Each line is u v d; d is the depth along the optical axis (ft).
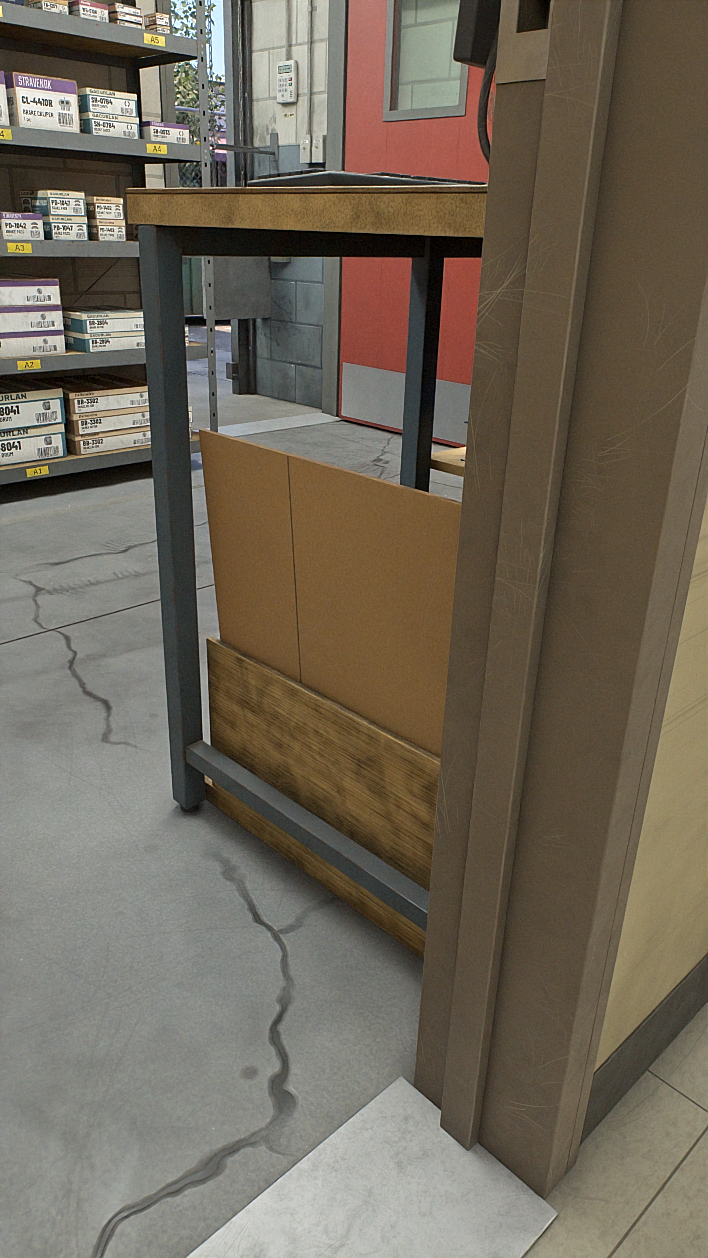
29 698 5.821
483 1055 2.868
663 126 1.749
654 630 2.109
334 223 2.875
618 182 1.842
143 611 7.180
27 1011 3.526
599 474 2.052
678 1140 3.110
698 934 3.316
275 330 15.736
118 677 6.128
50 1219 2.796
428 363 4.909
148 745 5.345
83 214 9.336
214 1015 3.537
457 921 2.836
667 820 2.697
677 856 2.867
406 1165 2.981
